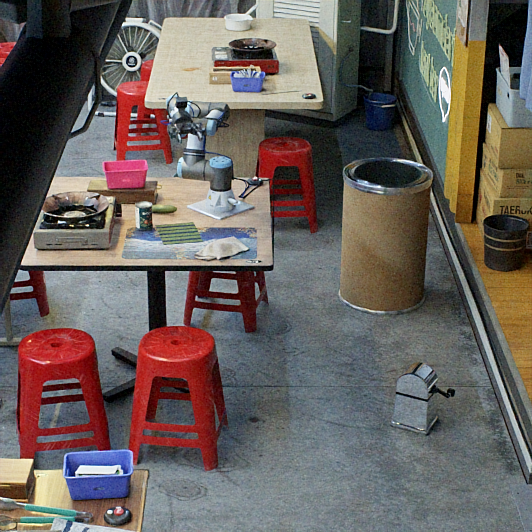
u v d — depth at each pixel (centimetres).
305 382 551.4
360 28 871.6
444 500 472.2
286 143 699.9
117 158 797.6
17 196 35.1
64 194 506.1
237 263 480.7
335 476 485.9
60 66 45.8
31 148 38.2
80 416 523.9
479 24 607.4
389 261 600.2
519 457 497.4
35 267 477.9
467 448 504.8
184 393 515.4
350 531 454.3
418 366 511.9
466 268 635.4
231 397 539.2
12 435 510.2
